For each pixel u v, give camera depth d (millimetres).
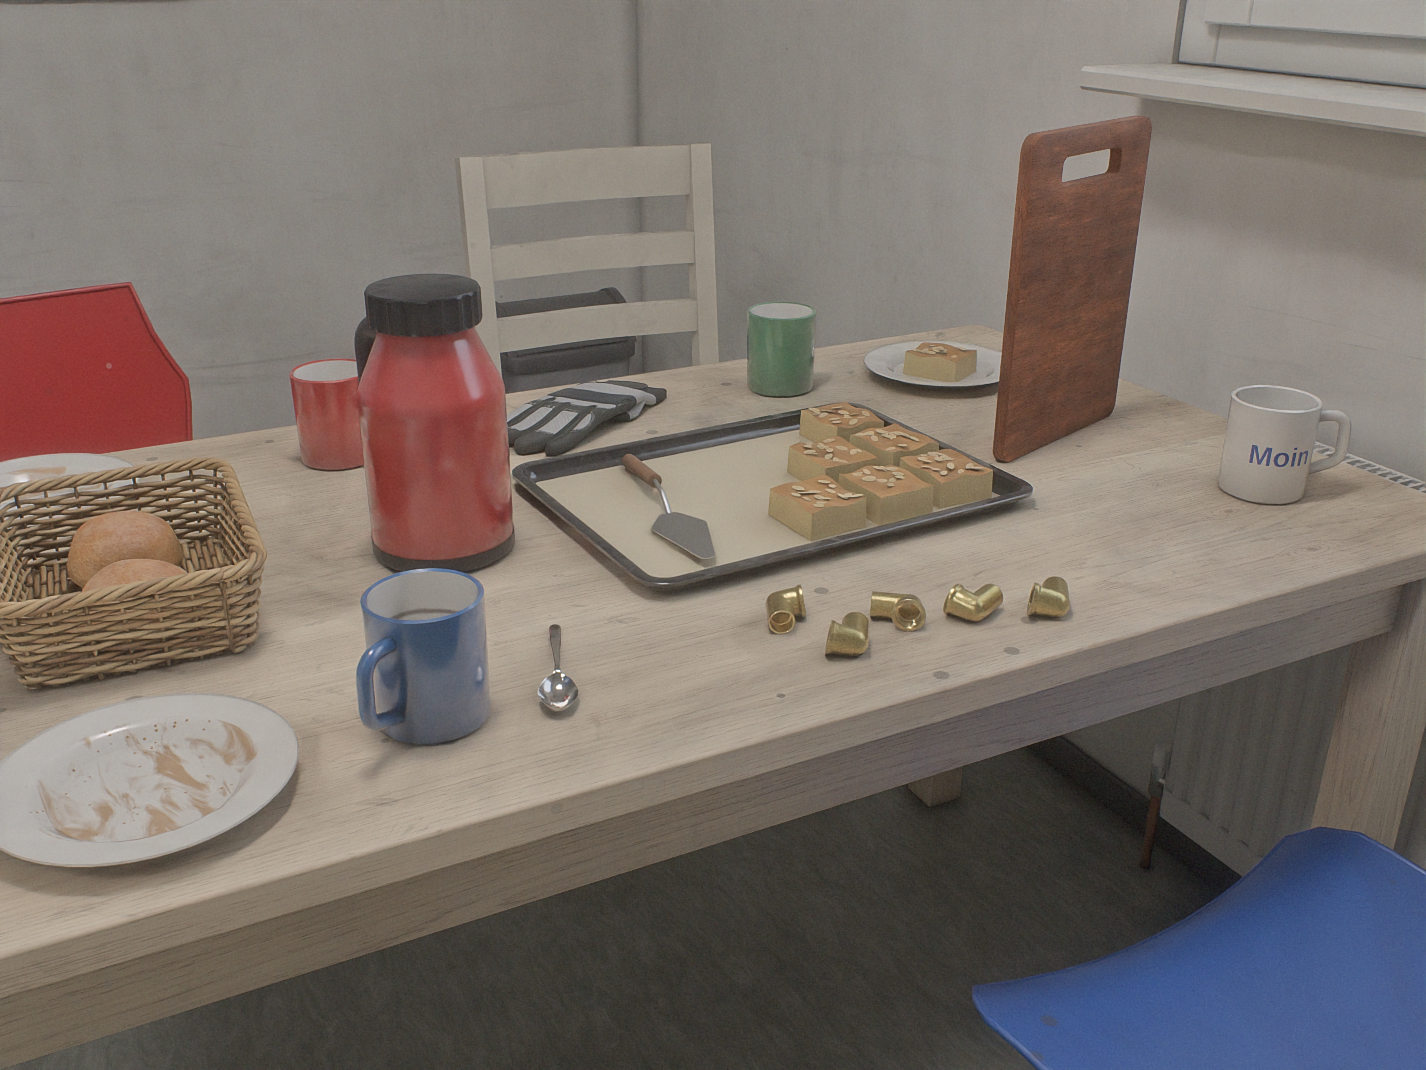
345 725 929
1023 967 1779
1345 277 1558
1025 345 1350
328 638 1044
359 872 805
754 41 2649
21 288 2729
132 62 2671
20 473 1327
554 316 2117
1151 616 1080
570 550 1194
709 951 1806
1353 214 1534
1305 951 1150
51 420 1881
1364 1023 1081
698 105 2909
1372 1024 1080
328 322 3038
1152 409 1552
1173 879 1946
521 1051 1644
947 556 1184
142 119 2716
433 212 3056
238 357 2976
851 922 1860
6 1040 783
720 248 2941
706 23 2809
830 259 2547
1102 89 1672
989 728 1076
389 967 1778
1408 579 1199
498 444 1133
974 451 1425
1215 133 1686
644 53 3099
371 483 1132
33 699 960
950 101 2141
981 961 1789
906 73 2230
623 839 943
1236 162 1666
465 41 2949
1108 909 1885
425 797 852
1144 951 1160
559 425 1445
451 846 829
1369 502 1298
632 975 1765
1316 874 1229
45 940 731
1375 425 1559
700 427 1493
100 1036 811
